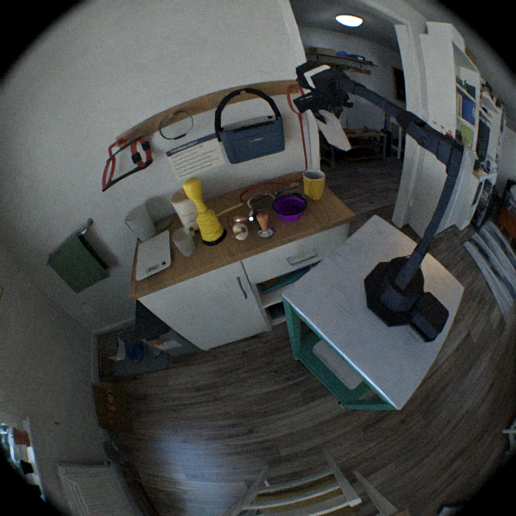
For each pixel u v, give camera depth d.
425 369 0.333
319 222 0.738
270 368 1.189
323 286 0.557
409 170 1.197
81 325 1.322
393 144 2.522
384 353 0.404
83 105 0.351
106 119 0.482
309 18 0.662
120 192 0.777
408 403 0.782
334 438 0.802
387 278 0.440
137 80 0.412
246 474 0.709
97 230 0.853
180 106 0.587
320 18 0.618
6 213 0.332
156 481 0.590
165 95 0.531
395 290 0.415
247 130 0.651
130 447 0.795
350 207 1.936
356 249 0.609
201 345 1.191
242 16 0.274
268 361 1.220
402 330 0.423
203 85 0.554
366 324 0.463
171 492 0.529
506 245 1.015
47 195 0.533
